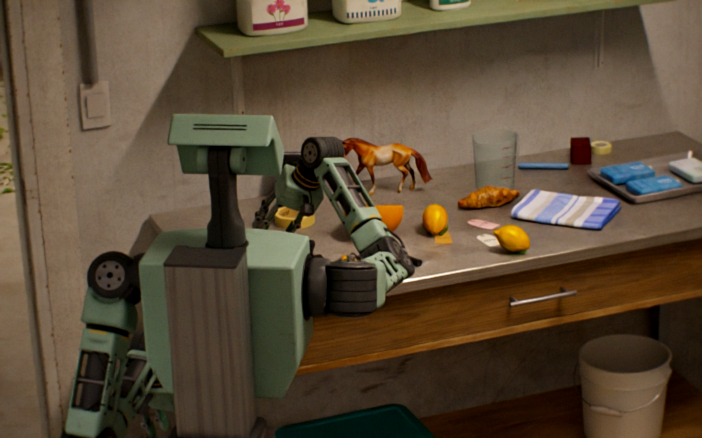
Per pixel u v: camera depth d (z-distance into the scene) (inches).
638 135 190.29
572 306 163.75
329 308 129.17
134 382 137.05
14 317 237.35
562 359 196.49
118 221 172.08
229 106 172.26
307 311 130.04
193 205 174.38
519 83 182.92
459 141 182.65
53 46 163.40
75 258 171.23
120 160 170.06
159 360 129.81
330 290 129.08
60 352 173.94
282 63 172.75
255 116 126.66
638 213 168.35
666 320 197.26
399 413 177.15
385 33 165.17
